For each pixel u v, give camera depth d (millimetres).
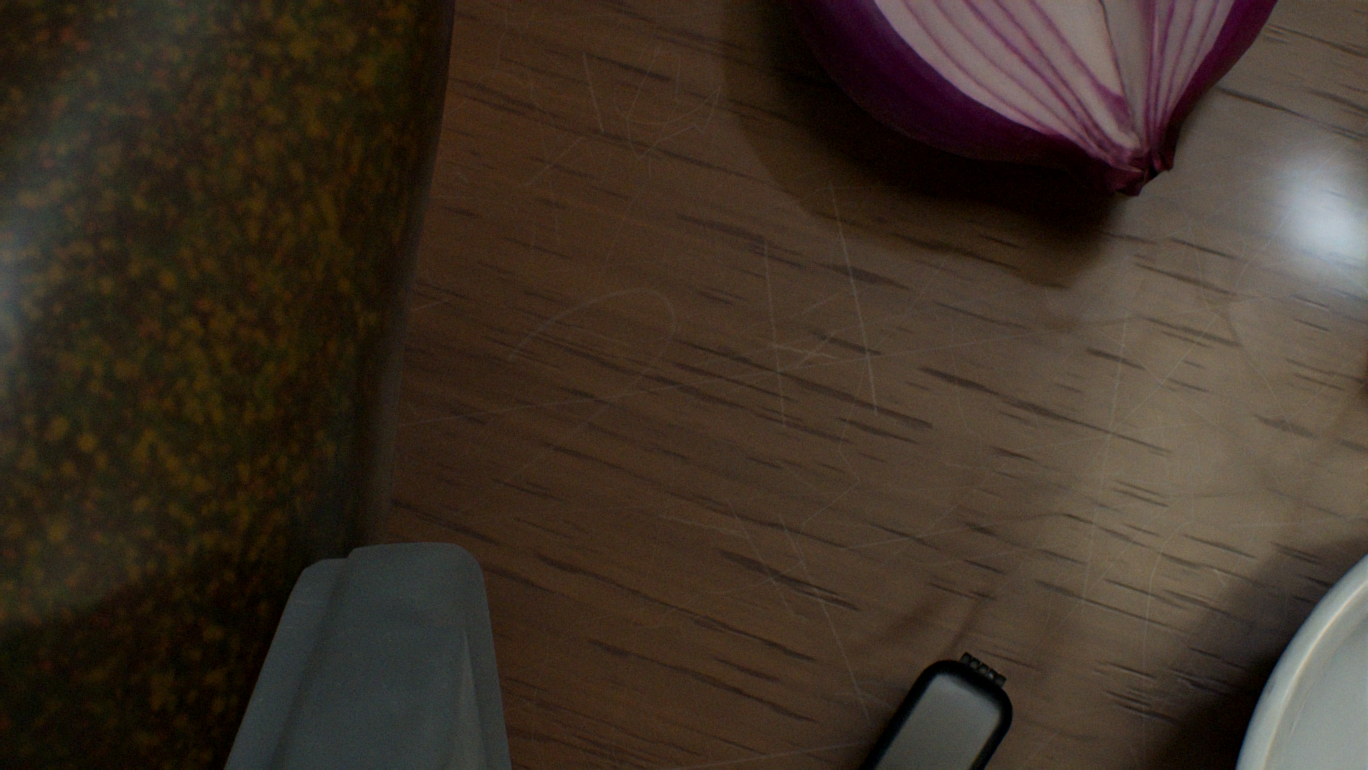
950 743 274
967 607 332
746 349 340
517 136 348
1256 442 330
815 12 298
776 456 338
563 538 340
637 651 337
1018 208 338
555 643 339
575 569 339
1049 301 336
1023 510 333
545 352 344
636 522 339
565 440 342
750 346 340
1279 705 253
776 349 340
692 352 341
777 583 336
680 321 342
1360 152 333
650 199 345
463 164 349
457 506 343
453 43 351
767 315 341
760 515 337
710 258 343
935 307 338
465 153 349
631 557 339
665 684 336
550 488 341
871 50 292
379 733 133
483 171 348
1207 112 337
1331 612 254
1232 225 334
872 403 337
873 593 334
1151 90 297
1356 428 329
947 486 335
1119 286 335
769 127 344
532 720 338
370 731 133
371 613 146
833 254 341
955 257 338
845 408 338
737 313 341
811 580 335
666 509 339
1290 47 336
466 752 139
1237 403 331
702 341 341
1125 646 329
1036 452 334
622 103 347
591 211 345
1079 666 330
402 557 154
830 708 333
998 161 339
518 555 341
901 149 341
